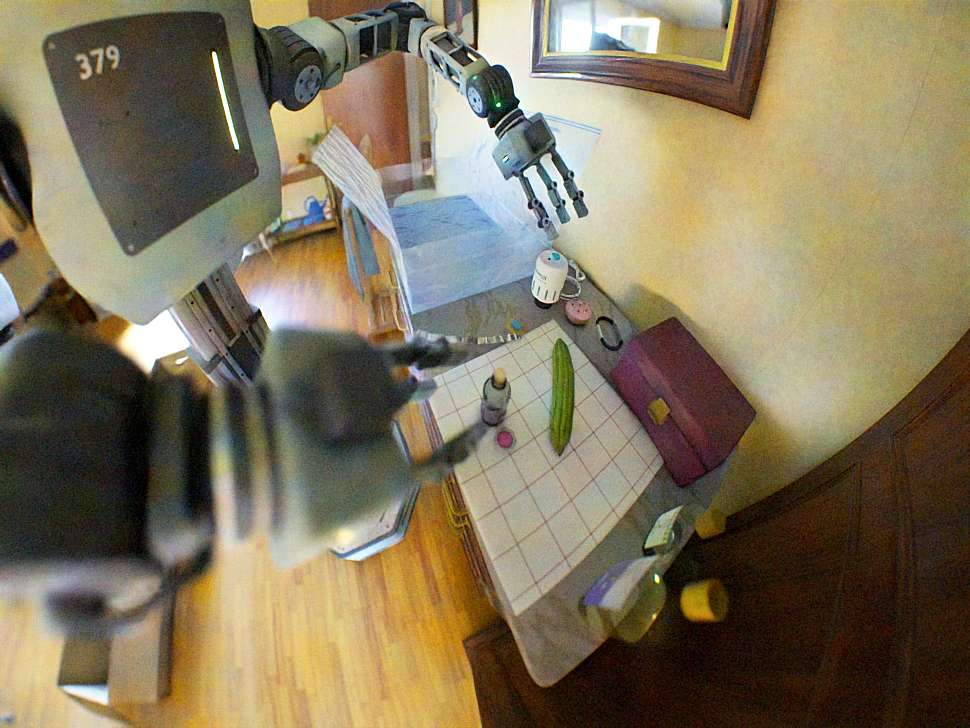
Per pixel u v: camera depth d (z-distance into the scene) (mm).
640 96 351
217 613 448
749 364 241
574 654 131
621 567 156
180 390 63
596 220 533
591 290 542
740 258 247
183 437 55
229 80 187
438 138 1510
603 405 339
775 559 95
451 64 398
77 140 69
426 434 1135
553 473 277
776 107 153
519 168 387
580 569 192
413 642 530
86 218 88
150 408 53
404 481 96
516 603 177
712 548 212
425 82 2358
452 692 411
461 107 1097
